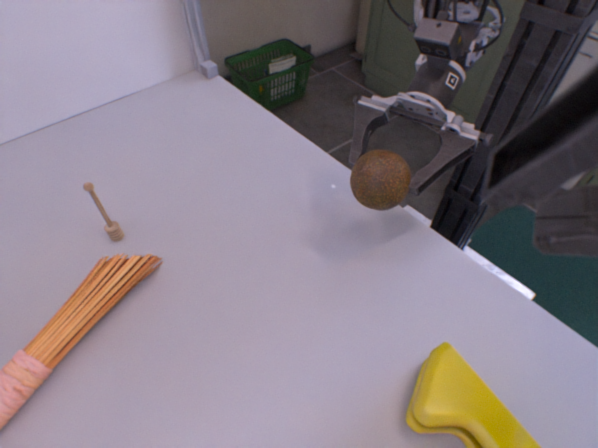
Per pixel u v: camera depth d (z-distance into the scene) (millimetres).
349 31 2585
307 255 542
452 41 395
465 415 360
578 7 382
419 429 385
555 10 396
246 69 2152
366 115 484
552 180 127
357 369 438
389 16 1887
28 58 657
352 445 389
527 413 408
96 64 734
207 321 478
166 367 441
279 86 2140
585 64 1314
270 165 665
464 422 359
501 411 361
